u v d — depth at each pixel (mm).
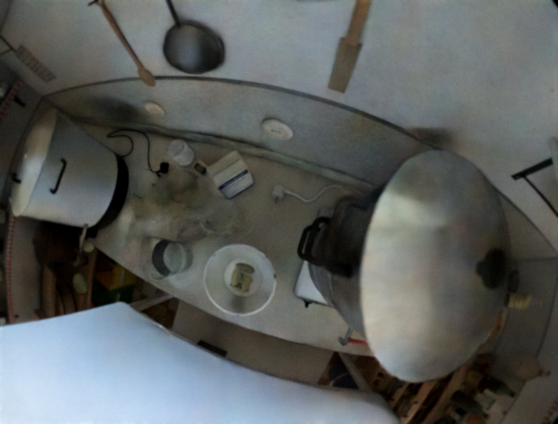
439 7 80
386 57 190
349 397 484
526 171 171
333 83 247
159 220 630
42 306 597
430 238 134
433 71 169
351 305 184
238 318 566
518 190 230
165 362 423
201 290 584
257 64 287
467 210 135
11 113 277
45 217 334
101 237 625
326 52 224
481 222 131
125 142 702
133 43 244
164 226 626
